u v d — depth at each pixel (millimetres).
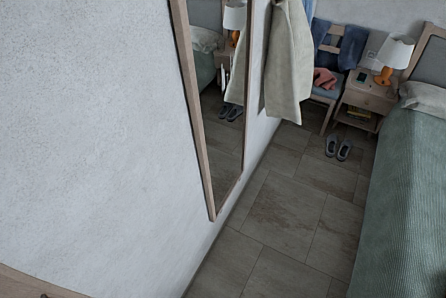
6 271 340
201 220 1193
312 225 1695
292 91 1147
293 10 981
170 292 1171
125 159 532
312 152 2115
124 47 419
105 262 595
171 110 623
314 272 1492
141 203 654
